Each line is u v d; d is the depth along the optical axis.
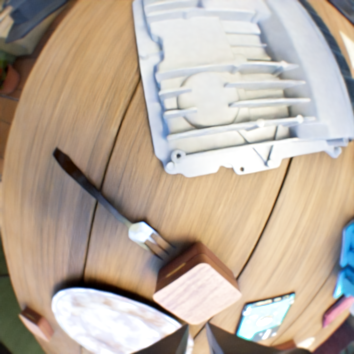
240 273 0.182
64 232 0.176
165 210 0.172
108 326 0.184
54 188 0.170
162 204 0.171
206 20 0.130
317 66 0.115
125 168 0.168
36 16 0.130
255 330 0.185
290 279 0.181
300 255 0.178
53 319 0.198
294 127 0.144
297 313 0.191
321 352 0.551
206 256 0.149
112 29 0.151
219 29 0.131
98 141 0.165
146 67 0.149
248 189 0.169
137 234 0.170
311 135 0.134
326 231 0.174
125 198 0.171
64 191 0.171
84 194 0.171
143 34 0.145
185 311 0.142
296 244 0.176
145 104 0.161
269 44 0.134
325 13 0.132
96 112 0.162
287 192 0.169
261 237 0.175
